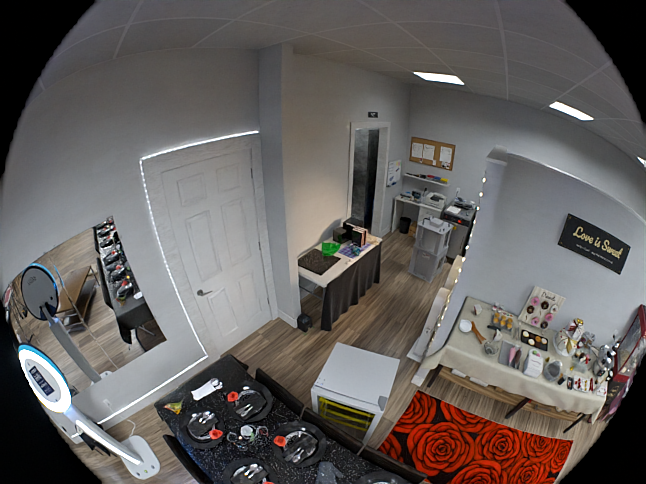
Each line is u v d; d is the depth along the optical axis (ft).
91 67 2.361
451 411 6.249
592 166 7.879
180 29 2.787
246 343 8.880
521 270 6.219
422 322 9.966
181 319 6.502
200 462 3.084
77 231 3.475
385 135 12.803
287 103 6.033
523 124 10.126
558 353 4.895
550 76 3.358
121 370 4.874
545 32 1.548
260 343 8.944
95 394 3.952
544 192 5.064
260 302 9.201
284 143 6.482
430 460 4.849
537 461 3.302
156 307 5.714
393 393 7.161
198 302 6.906
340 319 10.224
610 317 3.984
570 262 4.998
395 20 3.248
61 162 2.702
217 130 5.737
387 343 9.084
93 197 3.660
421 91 13.175
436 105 13.014
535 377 4.452
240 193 7.058
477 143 12.427
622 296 3.535
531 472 2.997
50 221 2.776
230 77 5.354
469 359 5.628
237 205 7.118
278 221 7.764
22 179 1.709
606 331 4.116
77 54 1.369
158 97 4.130
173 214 5.542
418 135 14.582
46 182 2.465
